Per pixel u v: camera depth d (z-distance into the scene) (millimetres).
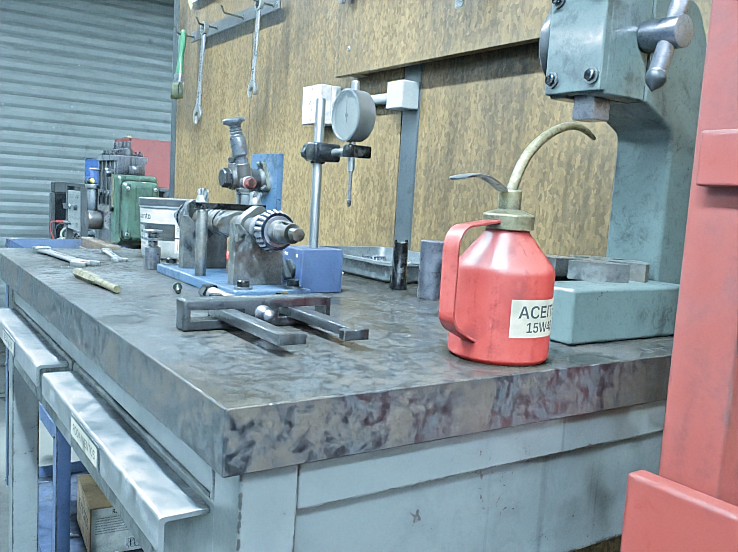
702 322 536
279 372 478
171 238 1132
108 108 4983
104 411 654
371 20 1345
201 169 2161
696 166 538
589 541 671
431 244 856
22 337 931
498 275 529
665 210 748
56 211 4526
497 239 544
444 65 1234
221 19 2018
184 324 590
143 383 514
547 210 1050
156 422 561
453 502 566
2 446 2736
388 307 788
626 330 670
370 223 1426
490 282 531
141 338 556
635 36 685
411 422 468
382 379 476
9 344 946
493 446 545
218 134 2049
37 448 1186
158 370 486
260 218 768
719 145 513
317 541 499
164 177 3450
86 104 4904
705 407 535
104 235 1917
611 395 581
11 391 1162
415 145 1304
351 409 440
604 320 650
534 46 1065
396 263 938
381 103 1360
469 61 1182
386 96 1338
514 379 516
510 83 1107
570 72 694
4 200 4696
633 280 727
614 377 580
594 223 981
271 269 824
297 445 422
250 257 808
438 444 514
